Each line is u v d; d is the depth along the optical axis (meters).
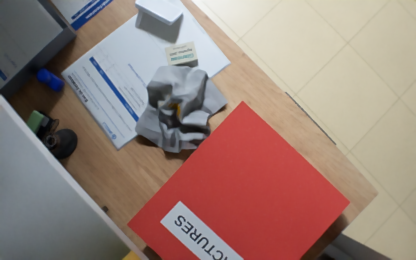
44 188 0.379
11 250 0.376
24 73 0.881
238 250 0.820
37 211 0.378
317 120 1.666
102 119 0.915
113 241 0.376
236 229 0.822
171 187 0.828
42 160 0.381
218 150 0.832
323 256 1.081
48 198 0.379
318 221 0.822
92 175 0.908
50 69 0.924
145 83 0.919
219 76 0.921
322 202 0.825
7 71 0.920
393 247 1.631
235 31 1.691
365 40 1.687
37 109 0.918
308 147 0.910
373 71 1.678
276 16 1.694
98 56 0.925
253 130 0.835
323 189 0.827
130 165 0.909
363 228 1.637
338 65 1.680
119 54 0.925
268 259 0.818
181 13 0.912
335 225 0.899
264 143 0.833
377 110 1.668
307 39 1.688
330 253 1.081
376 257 0.768
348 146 1.659
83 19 0.930
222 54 0.924
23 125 0.394
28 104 0.919
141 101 0.918
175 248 0.820
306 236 0.821
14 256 0.375
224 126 0.835
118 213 0.903
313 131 0.912
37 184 0.380
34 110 0.918
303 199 0.825
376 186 1.648
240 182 0.828
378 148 1.658
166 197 0.827
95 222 0.377
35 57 0.862
